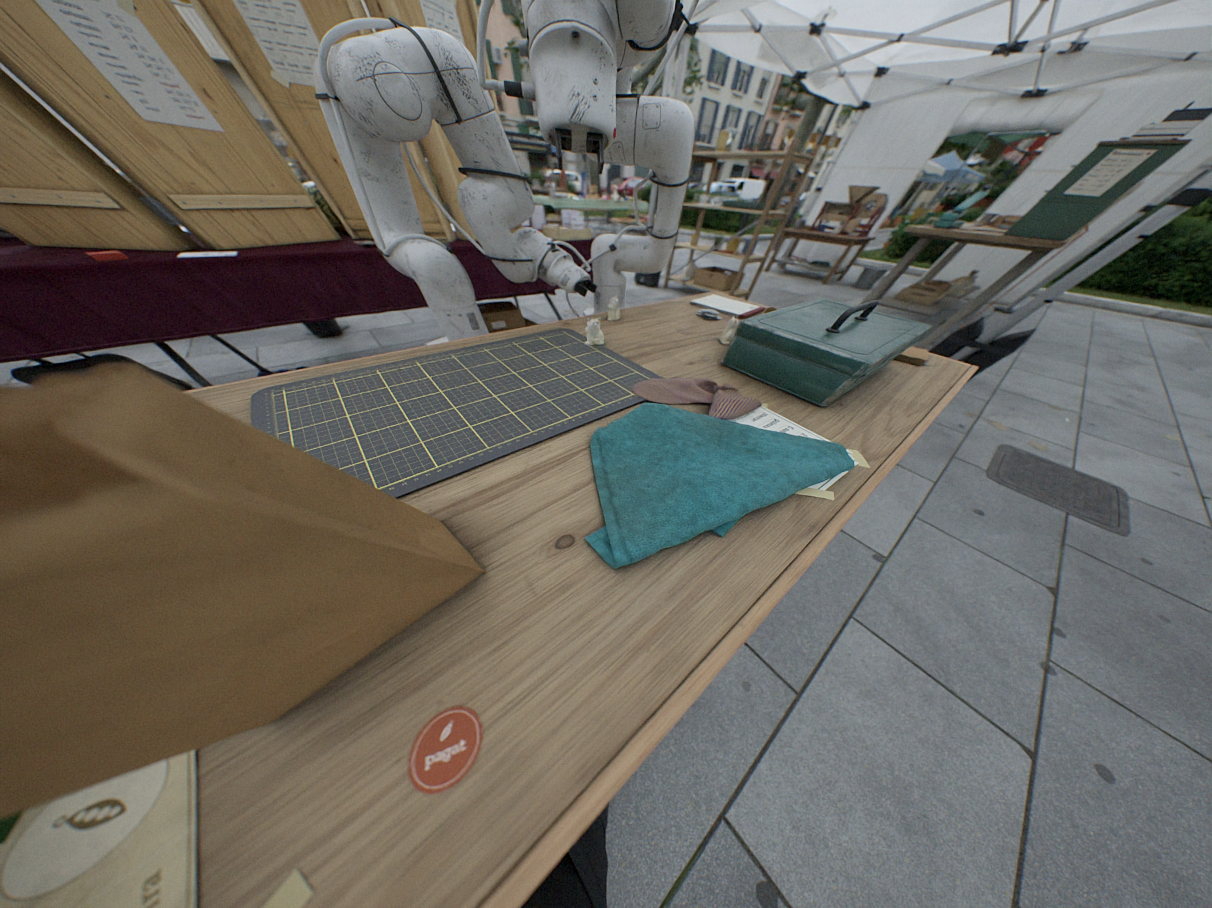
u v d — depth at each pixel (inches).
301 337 71.84
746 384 16.12
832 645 28.46
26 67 21.50
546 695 5.99
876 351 12.88
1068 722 25.03
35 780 3.01
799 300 121.42
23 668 2.28
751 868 18.80
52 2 21.25
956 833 20.28
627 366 16.69
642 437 11.61
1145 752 23.88
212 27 26.35
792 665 27.03
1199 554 38.47
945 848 19.78
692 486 9.50
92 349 29.82
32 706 2.51
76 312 27.82
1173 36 78.41
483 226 16.92
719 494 9.21
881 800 21.22
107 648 2.61
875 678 26.62
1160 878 19.34
